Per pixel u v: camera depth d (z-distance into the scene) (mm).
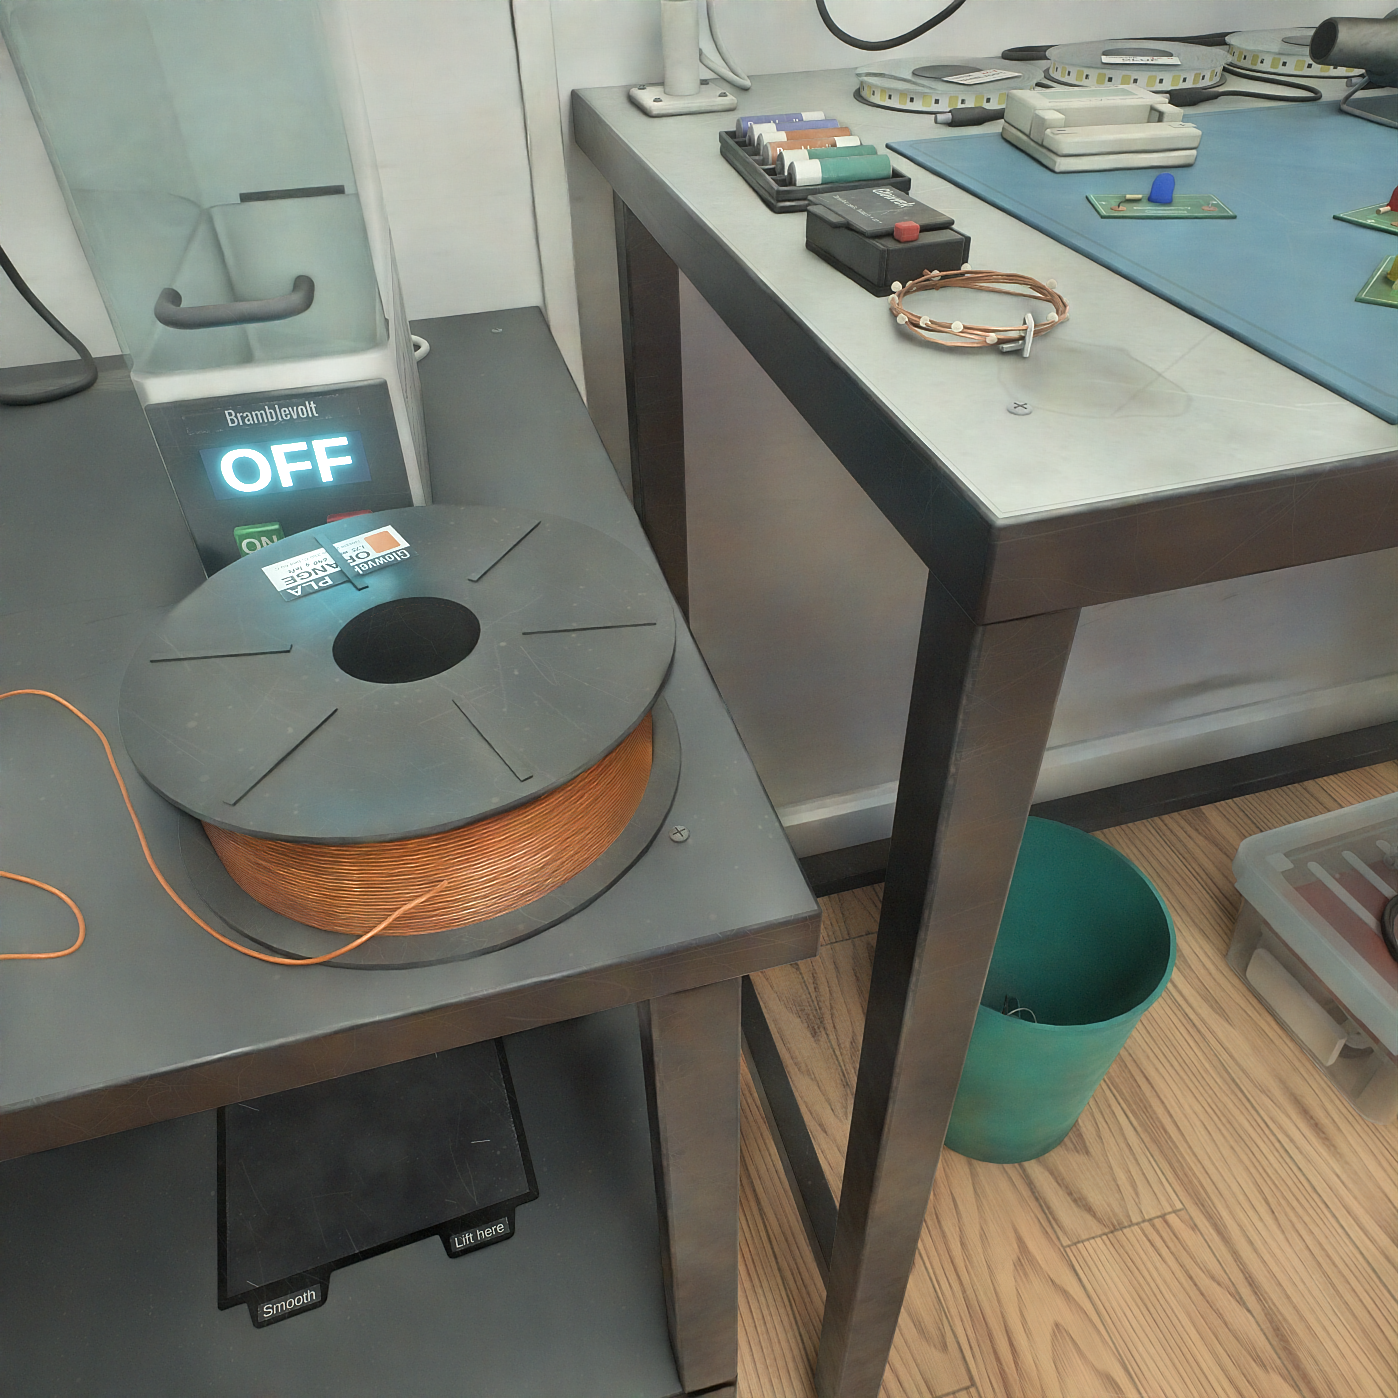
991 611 304
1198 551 312
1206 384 348
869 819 1359
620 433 949
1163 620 1300
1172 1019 1183
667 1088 473
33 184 718
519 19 726
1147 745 1422
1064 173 544
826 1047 1165
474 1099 890
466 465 637
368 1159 852
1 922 376
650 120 673
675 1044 453
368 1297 773
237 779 337
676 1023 443
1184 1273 978
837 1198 1037
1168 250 446
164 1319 765
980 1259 991
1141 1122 1091
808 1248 1002
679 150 610
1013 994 1176
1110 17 843
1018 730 387
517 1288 776
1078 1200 1031
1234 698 1435
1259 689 1438
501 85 757
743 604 1107
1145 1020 1182
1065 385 350
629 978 365
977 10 813
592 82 772
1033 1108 969
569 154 797
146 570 554
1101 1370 918
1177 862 1358
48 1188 841
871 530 1093
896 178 509
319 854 339
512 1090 896
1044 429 326
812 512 1059
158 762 342
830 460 1027
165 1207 827
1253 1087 1118
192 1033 340
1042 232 475
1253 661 1397
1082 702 1354
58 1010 347
